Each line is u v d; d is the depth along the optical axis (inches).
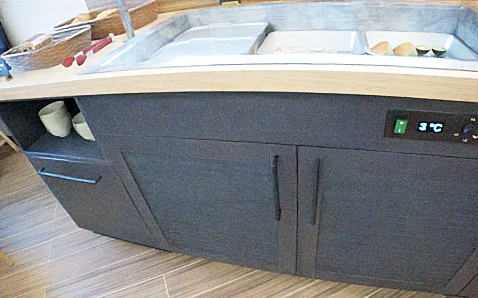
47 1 50.45
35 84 27.47
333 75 18.53
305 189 27.55
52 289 46.43
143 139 29.47
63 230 57.72
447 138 19.48
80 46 33.10
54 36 38.35
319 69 18.62
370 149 22.44
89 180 36.08
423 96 17.42
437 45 33.62
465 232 25.37
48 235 57.04
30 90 28.36
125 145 31.01
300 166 25.81
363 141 22.15
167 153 29.82
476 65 16.45
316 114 21.86
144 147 30.27
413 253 29.83
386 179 24.40
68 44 31.20
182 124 26.52
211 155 28.14
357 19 35.69
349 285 40.94
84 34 33.02
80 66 28.78
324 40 38.28
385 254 31.01
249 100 22.78
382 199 25.73
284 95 21.59
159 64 23.59
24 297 45.48
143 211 39.52
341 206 28.12
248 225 34.56
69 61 29.58
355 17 35.60
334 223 30.18
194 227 38.92
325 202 28.12
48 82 26.73
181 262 48.54
